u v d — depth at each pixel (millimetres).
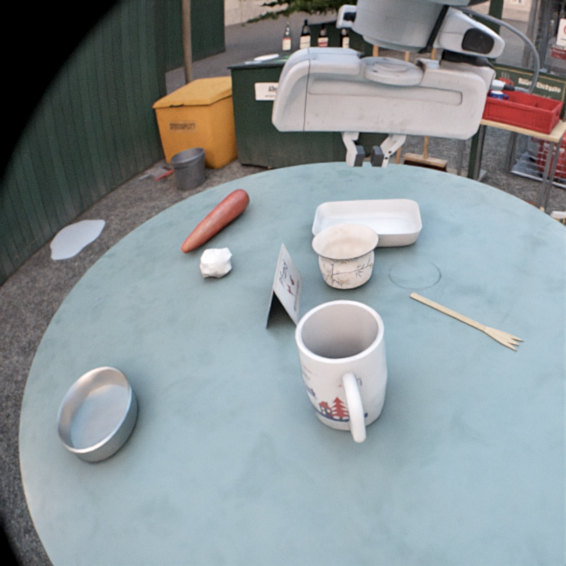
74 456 318
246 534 313
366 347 411
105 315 460
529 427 421
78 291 487
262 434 382
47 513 264
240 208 621
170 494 322
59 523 263
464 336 497
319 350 400
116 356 417
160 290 503
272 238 600
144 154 2974
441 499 361
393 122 372
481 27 298
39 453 305
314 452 377
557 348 499
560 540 342
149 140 2954
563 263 620
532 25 2333
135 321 459
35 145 1742
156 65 2560
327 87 320
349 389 326
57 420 311
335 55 306
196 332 459
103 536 273
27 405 339
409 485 367
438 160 2836
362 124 362
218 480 342
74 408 346
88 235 2305
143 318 465
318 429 395
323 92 323
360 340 407
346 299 521
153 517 302
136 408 368
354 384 331
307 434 389
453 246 619
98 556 258
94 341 427
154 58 2490
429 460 386
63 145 2032
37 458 300
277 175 751
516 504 364
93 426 342
